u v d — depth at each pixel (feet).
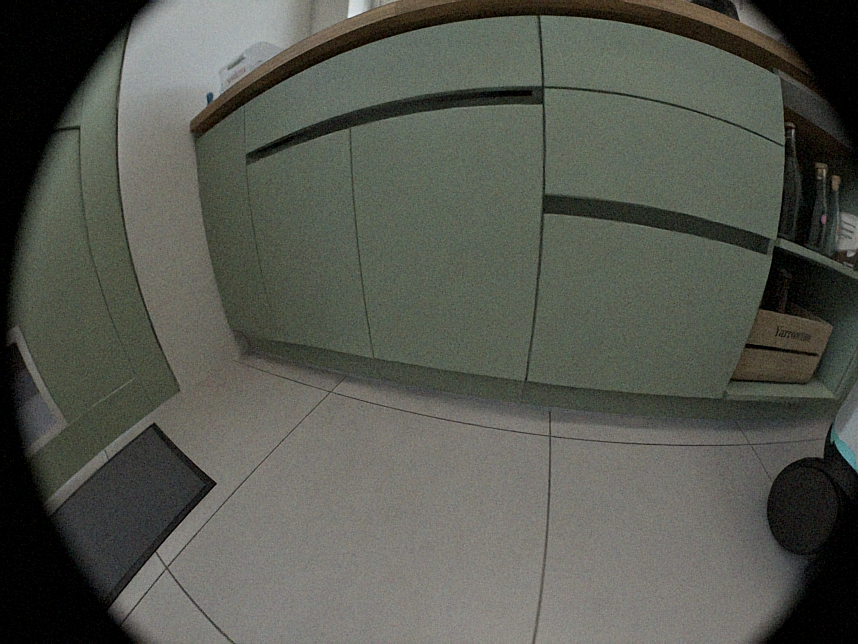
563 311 1.546
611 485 1.382
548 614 0.769
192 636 0.396
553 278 1.483
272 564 0.925
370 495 1.426
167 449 1.413
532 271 1.503
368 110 1.366
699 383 1.424
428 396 2.316
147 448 1.349
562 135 1.129
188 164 1.773
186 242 2.019
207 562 0.800
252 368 2.668
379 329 2.002
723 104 0.701
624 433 1.765
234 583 0.757
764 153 0.704
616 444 1.682
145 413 1.662
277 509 1.243
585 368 1.656
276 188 1.729
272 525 1.139
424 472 1.601
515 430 1.919
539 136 1.167
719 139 0.811
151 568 0.592
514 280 1.557
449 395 2.311
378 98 1.270
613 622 0.654
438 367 1.992
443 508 1.362
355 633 0.694
